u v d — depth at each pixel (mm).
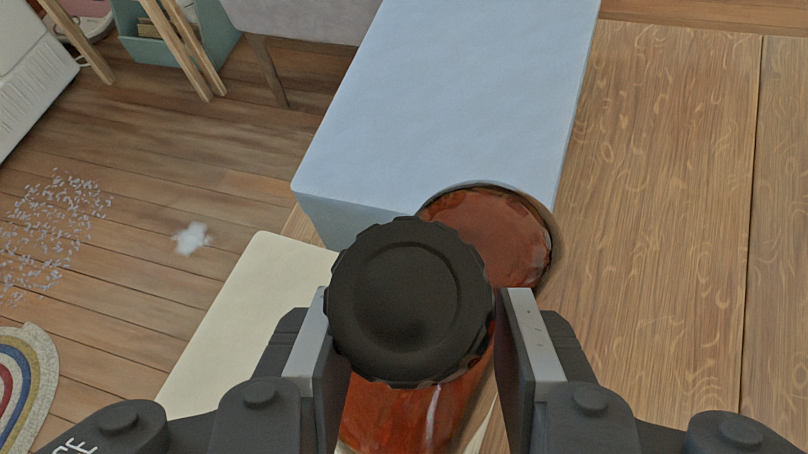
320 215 430
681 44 581
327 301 104
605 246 476
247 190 1543
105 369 1322
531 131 405
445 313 98
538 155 393
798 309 426
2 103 1665
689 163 506
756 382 404
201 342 355
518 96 424
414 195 390
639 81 564
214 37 1767
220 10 1771
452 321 98
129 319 1384
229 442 75
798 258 446
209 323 361
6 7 1616
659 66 570
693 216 478
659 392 409
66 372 1333
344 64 1751
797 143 501
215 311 365
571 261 473
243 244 1451
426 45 468
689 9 1656
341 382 113
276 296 365
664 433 83
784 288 436
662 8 1674
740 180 490
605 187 506
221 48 1809
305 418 87
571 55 438
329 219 431
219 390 337
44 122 1810
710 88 546
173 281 1423
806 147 497
